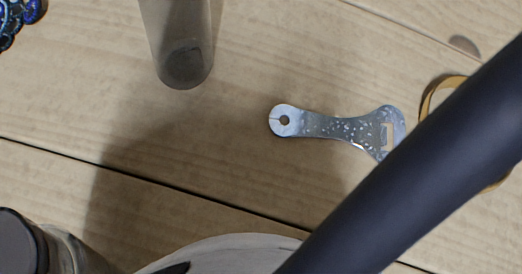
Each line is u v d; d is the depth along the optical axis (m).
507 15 0.260
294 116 0.217
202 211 0.204
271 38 0.225
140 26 0.214
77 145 0.199
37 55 0.202
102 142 0.201
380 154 0.222
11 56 0.200
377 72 0.232
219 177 0.208
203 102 0.213
